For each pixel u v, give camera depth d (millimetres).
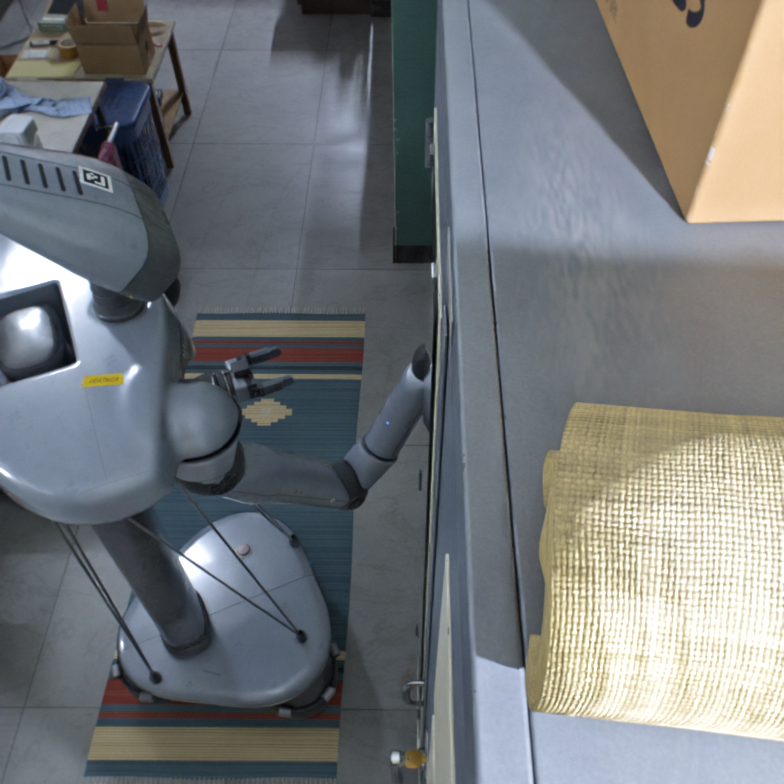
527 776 292
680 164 489
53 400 1121
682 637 243
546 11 656
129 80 3407
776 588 240
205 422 1132
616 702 257
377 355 3042
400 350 3058
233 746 2156
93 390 1132
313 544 2536
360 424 2838
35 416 1104
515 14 653
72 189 1046
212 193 3661
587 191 507
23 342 1198
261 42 4519
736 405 400
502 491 368
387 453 1507
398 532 2568
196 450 1136
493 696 310
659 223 488
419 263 3365
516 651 321
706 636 243
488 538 353
